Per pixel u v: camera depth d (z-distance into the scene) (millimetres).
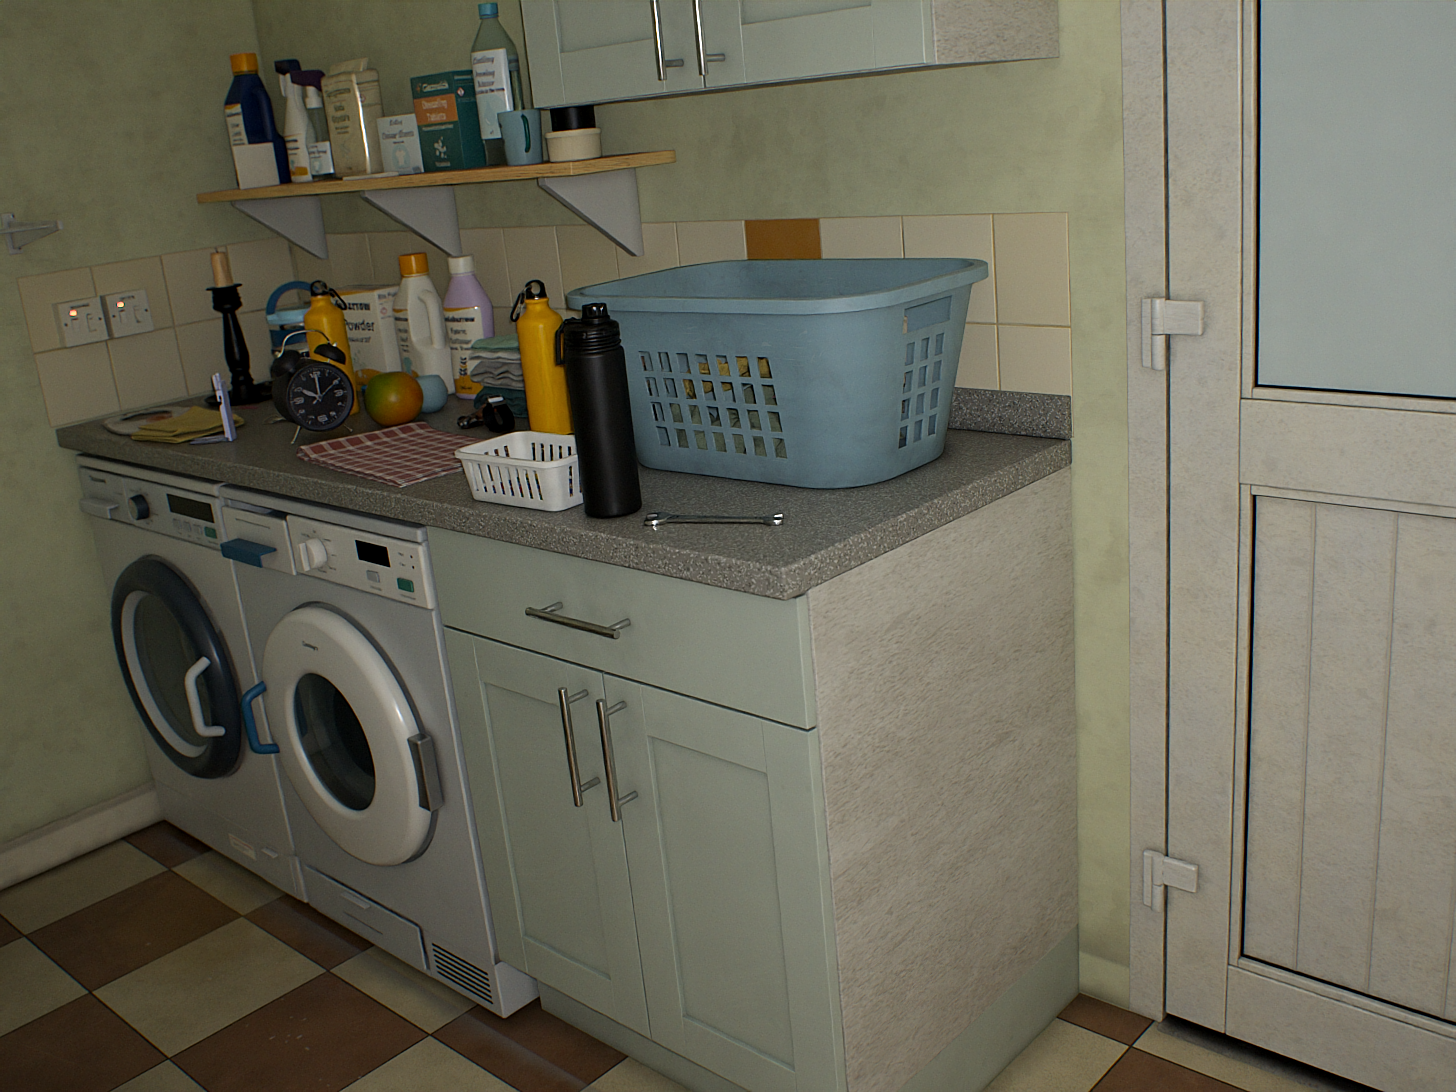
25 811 2837
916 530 1654
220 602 2497
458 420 2356
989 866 1904
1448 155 1501
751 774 1659
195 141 2911
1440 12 1464
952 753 1791
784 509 1698
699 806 1744
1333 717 1781
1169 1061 2000
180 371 2958
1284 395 1692
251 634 2446
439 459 2119
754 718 1616
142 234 2857
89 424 2770
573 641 1811
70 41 2691
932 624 1714
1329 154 1587
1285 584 1775
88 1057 2242
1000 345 1940
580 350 1672
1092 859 2088
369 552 2079
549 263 2535
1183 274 1732
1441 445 1578
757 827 1680
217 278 2789
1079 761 2053
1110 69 1718
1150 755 1966
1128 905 2066
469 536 1904
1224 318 1712
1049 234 1840
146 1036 2286
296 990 2381
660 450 1924
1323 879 1855
